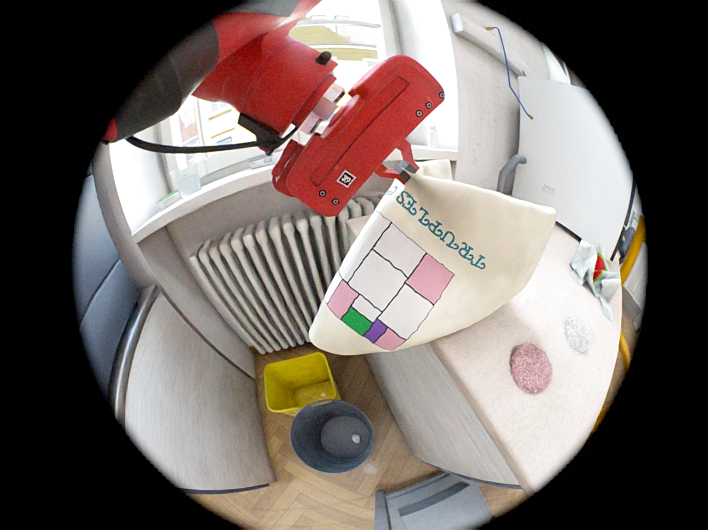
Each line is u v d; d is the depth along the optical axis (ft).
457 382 0.580
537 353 0.470
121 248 0.807
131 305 0.766
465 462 0.525
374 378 2.870
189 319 1.657
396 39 1.281
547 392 0.362
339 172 0.576
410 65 0.314
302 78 0.276
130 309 0.740
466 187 0.533
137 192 0.872
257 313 2.408
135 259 0.971
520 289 0.602
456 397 0.616
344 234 2.052
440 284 0.698
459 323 0.632
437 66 1.197
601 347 0.323
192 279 1.963
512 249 0.526
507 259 0.552
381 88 0.383
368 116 0.456
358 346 0.783
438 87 0.380
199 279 2.071
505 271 0.576
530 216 0.453
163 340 1.052
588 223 0.952
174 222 1.525
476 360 0.587
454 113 1.442
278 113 0.344
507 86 1.197
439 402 0.778
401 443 1.904
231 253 1.791
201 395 1.249
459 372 0.570
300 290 2.464
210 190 1.084
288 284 2.504
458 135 1.565
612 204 0.518
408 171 0.652
